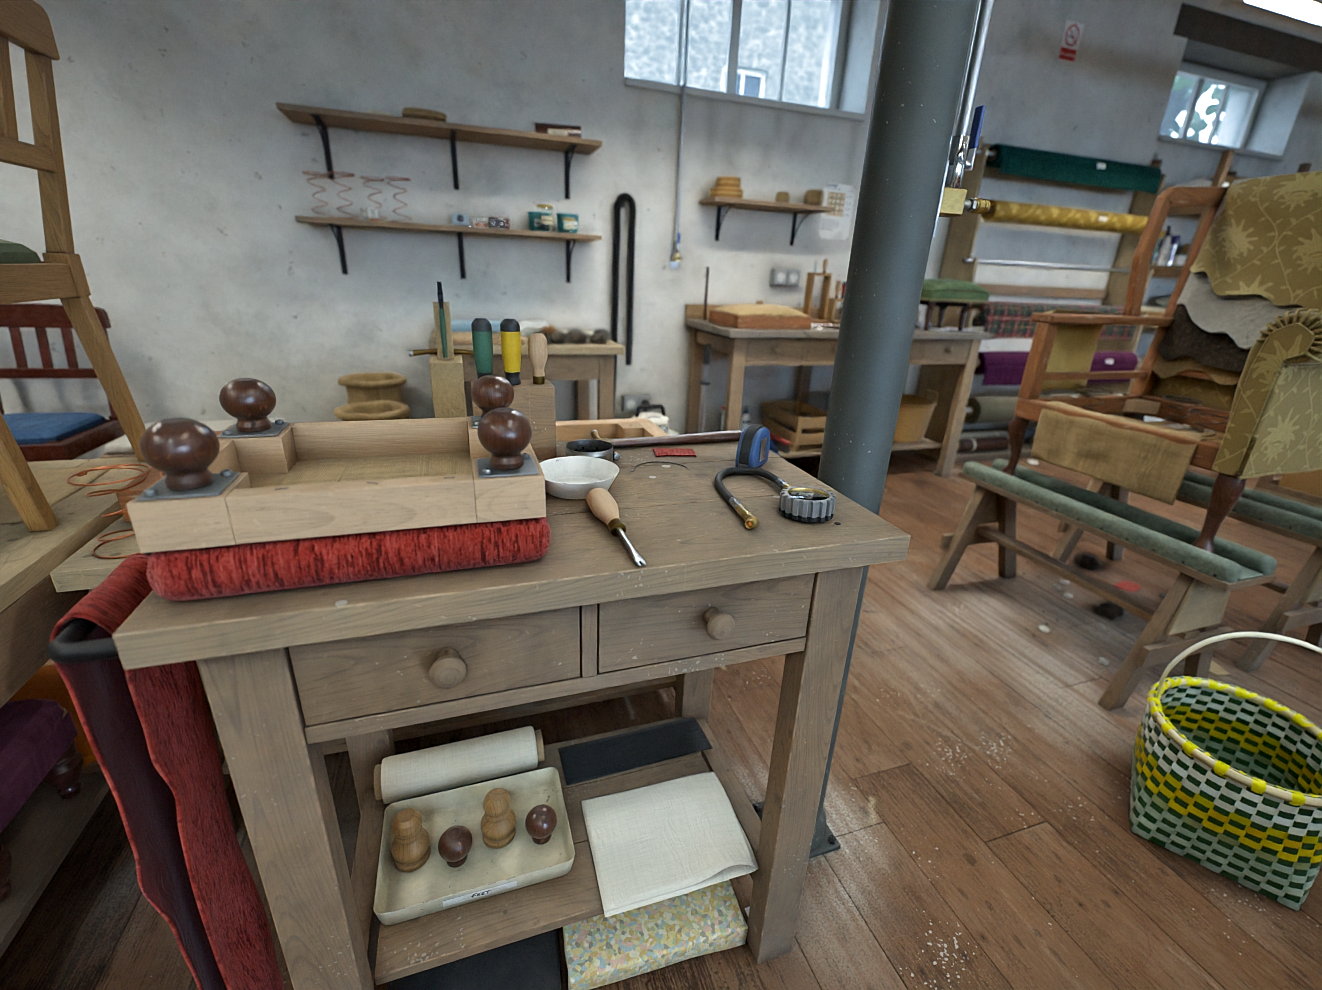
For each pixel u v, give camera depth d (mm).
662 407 3059
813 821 931
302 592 548
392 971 819
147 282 2527
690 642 722
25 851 1016
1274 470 1549
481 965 982
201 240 2536
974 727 1602
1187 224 4378
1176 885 1200
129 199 2414
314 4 2388
